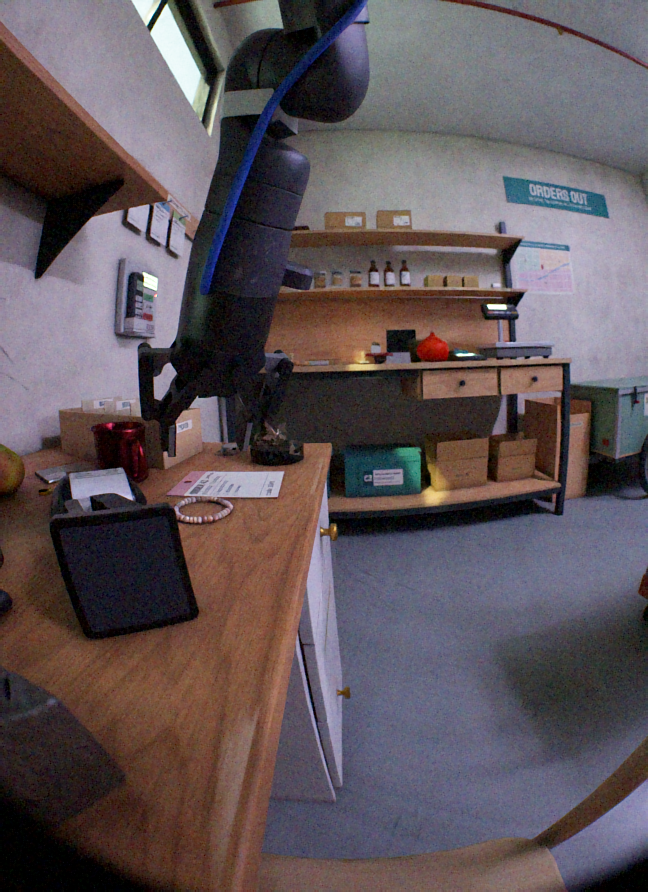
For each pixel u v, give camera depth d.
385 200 2.321
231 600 0.184
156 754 0.054
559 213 2.398
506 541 1.435
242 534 0.286
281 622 0.167
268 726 0.088
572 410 1.997
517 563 1.227
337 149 2.317
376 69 1.689
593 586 0.935
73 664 0.085
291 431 2.234
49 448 0.485
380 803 0.271
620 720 0.333
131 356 0.862
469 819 0.198
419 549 1.459
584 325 2.375
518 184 2.380
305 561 0.249
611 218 2.432
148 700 0.084
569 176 2.421
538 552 1.281
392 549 1.475
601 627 0.708
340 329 2.236
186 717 0.081
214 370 0.259
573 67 1.427
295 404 2.242
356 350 2.237
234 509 0.343
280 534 0.291
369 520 1.815
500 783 0.280
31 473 0.340
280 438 0.589
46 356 0.517
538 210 2.387
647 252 2.447
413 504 1.571
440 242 2.189
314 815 0.231
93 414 0.470
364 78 0.187
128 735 0.058
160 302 1.036
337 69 0.165
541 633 0.772
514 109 1.981
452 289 2.041
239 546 0.262
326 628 0.436
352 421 2.258
